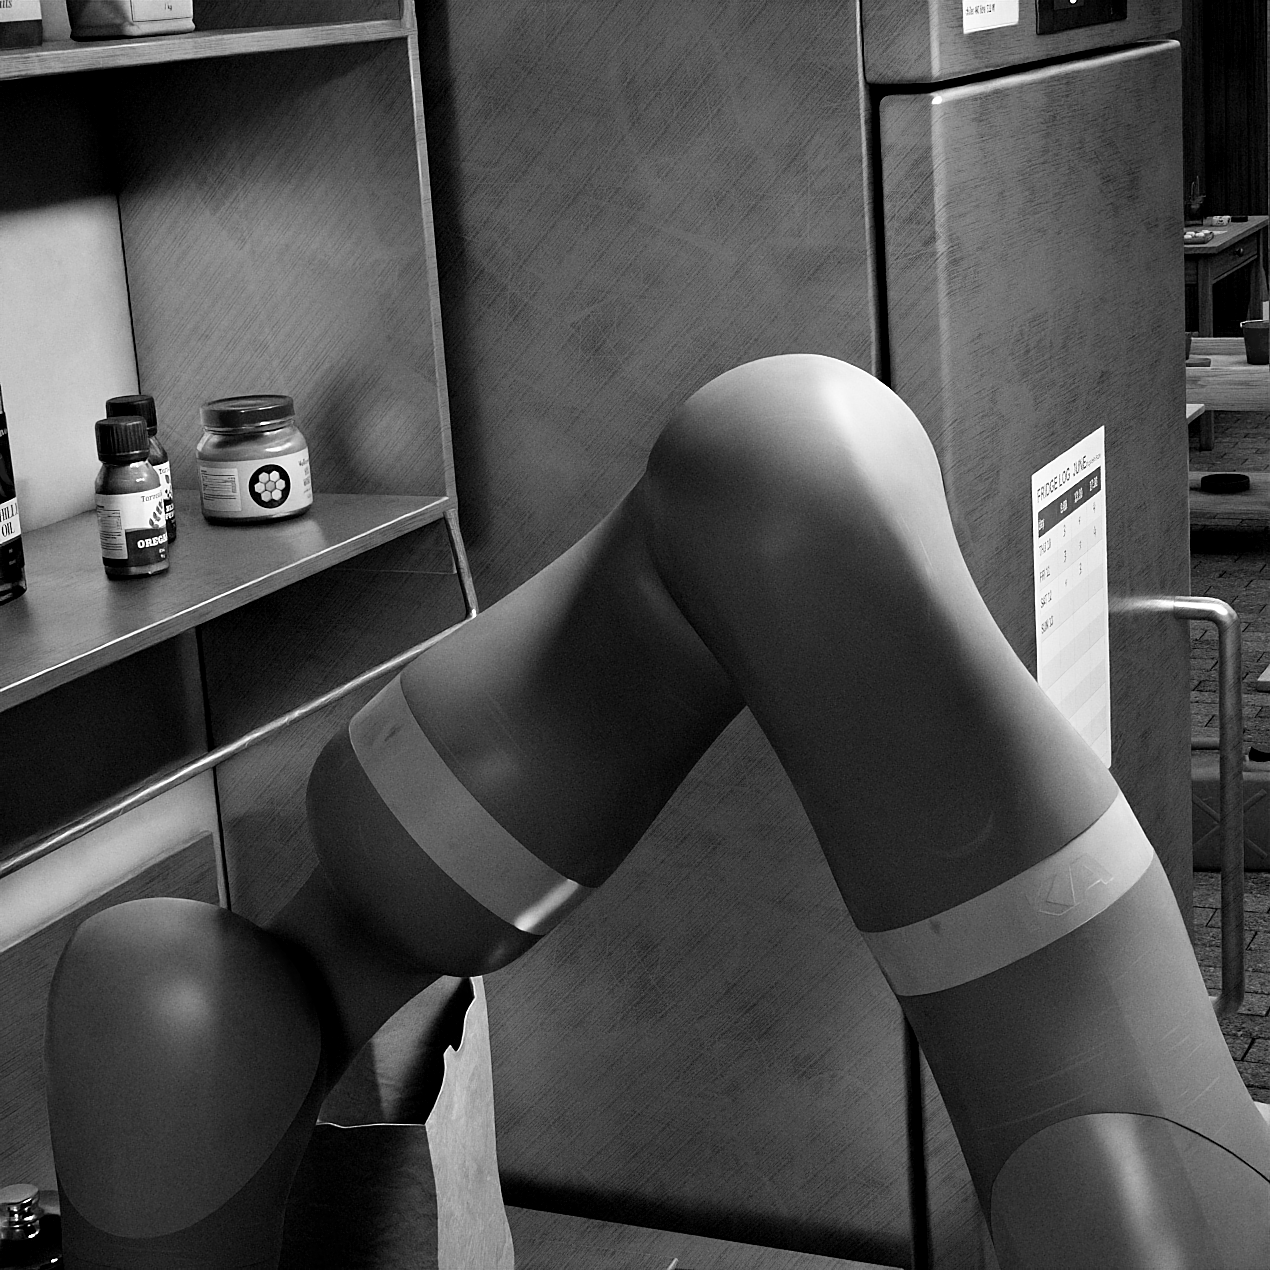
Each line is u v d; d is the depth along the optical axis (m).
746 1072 2.002
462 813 1.136
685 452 1.092
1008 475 1.924
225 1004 1.172
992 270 1.865
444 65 1.894
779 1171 2.013
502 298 1.922
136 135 1.975
